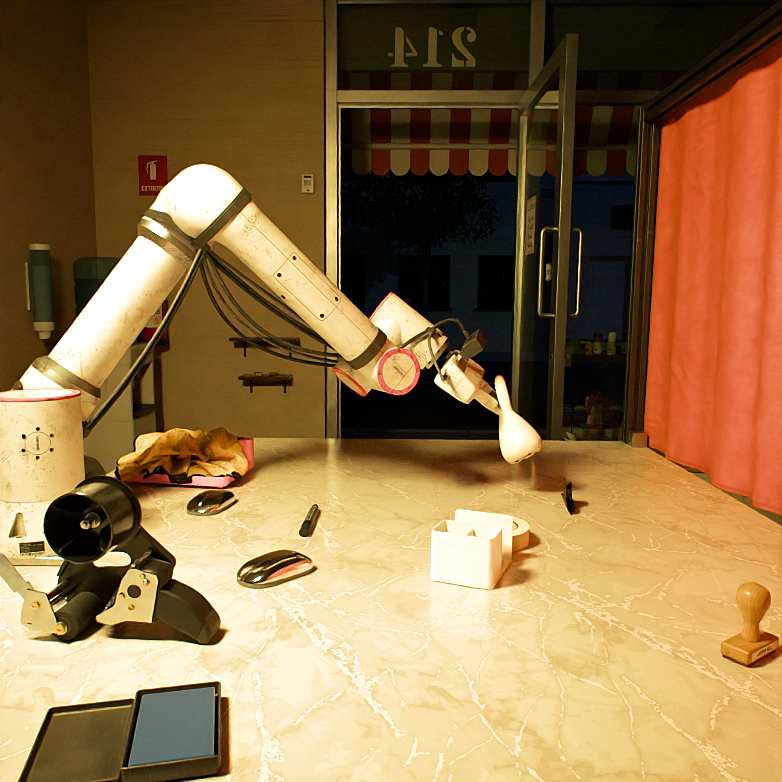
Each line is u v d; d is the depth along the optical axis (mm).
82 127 3540
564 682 676
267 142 3627
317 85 3584
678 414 1594
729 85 1394
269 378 3653
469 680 678
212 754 544
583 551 1030
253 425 3820
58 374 1085
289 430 3818
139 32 3574
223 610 826
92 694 649
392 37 3809
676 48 3785
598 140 4733
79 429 1004
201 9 3552
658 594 881
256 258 1079
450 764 556
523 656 725
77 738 579
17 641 748
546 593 881
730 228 1355
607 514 1209
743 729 604
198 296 3738
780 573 952
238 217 1050
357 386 1285
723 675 691
